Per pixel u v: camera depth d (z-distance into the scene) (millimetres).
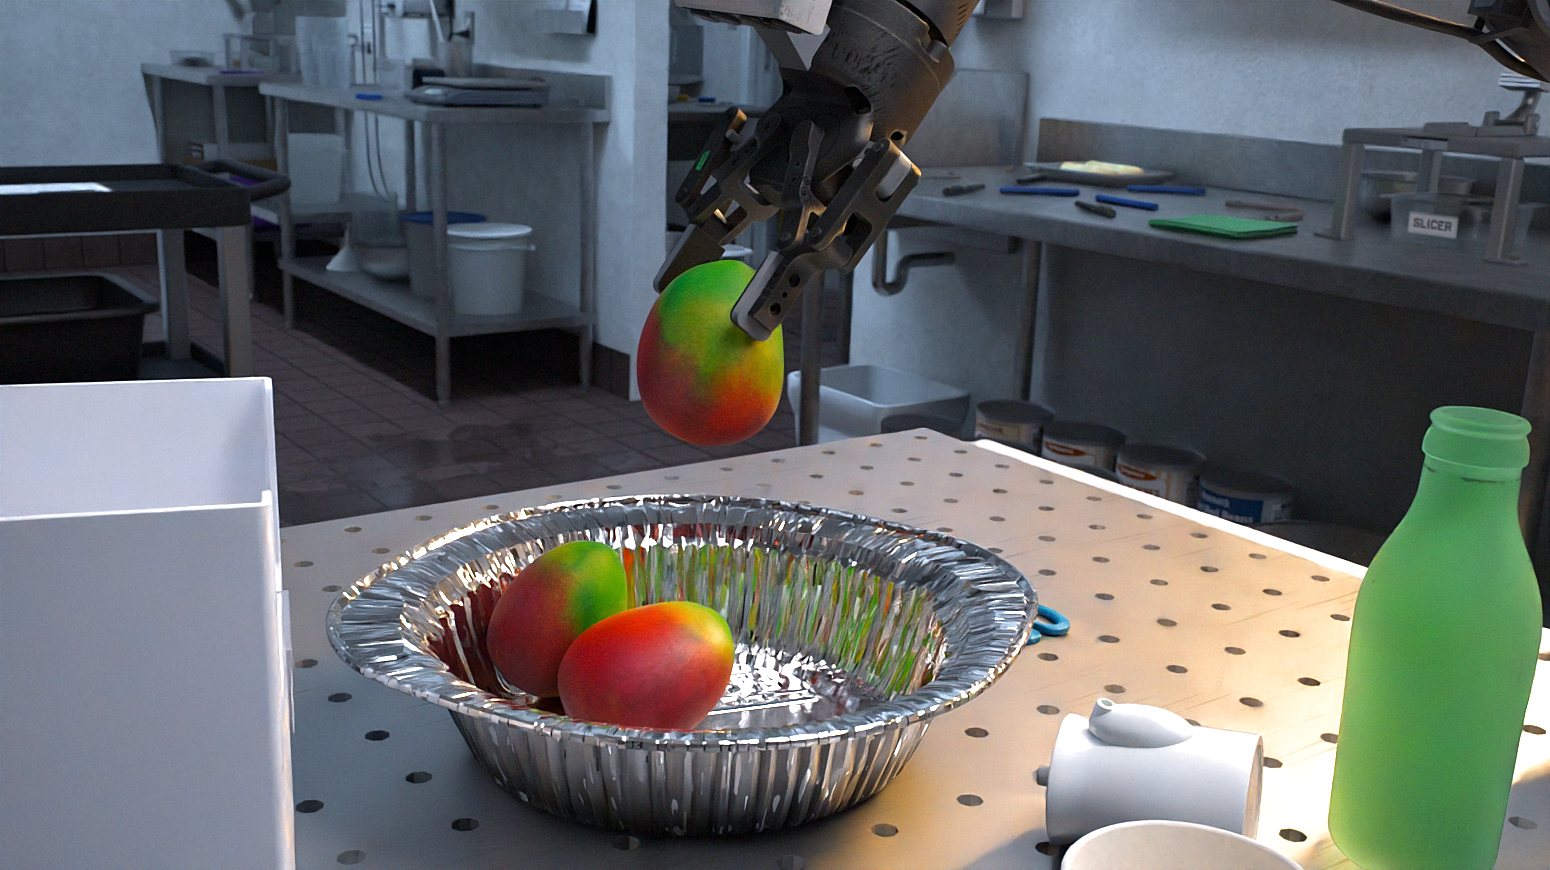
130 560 465
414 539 1050
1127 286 3133
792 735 611
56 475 620
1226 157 2866
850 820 699
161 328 5668
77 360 2527
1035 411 3083
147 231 7017
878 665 838
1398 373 2660
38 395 610
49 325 2481
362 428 4414
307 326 5805
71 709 471
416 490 3859
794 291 703
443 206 4507
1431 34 2533
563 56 4932
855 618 858
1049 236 2331
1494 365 2516
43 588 459
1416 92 2568
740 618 887
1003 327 3442
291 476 3934
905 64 713
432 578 787
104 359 2552
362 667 660
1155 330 3087
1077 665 881
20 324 2454
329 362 5225
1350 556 2533
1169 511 1188
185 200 2507
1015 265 3387
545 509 886
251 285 6241
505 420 4562
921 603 820
